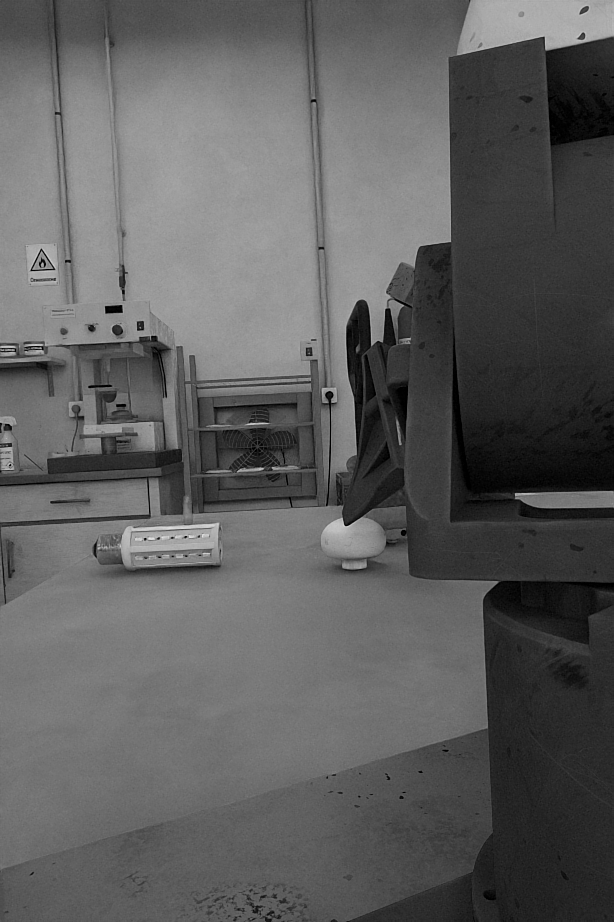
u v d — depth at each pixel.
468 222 0.103
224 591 0.475
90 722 0.265
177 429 3.149
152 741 0.245
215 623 0.395
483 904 0.110
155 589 0.494
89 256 3.310
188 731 0.252
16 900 0.146
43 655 0.353
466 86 0.109
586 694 0.085
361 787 0.184
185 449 2.889
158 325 2.832
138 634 0.381
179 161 3.297
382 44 3.288
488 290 0.101
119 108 3.283
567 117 0.123
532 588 0.104
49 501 2.658
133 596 0.475
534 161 0.102
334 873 0.149
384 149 3.309
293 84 3.290
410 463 0.103
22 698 0.294
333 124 3.300
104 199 3.300
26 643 0.376
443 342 0.111
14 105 3.276
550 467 0.112
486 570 0.095
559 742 0.089
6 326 3.318
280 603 0.433
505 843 0.103
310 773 0.216
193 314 3.329
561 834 0.090
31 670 0.330
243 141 3.298
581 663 0.086
